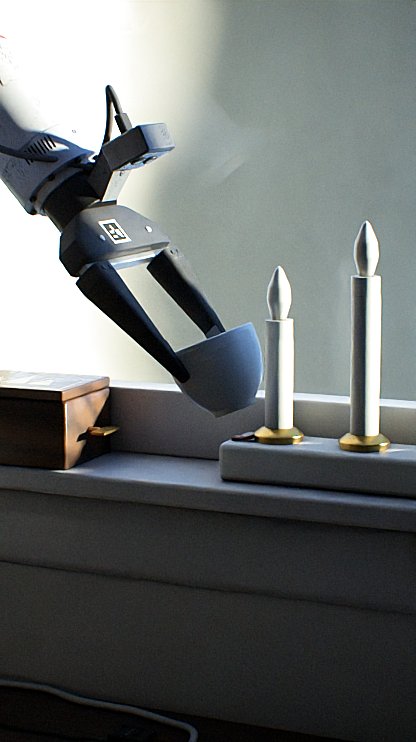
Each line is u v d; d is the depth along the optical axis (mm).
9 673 1505
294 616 1370
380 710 1347
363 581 1330
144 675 1442
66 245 1282
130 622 1440
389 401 1407
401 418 1379
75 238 1275
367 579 1328
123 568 1427
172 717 1405
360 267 1323
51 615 1475
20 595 1487
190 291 1347
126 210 1349
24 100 1323
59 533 1451
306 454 1341
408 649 1329
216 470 1420
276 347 1360
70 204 1312
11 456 1441
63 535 1449
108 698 1461
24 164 1313
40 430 1425
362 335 1326
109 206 1337
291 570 1357
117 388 1495
